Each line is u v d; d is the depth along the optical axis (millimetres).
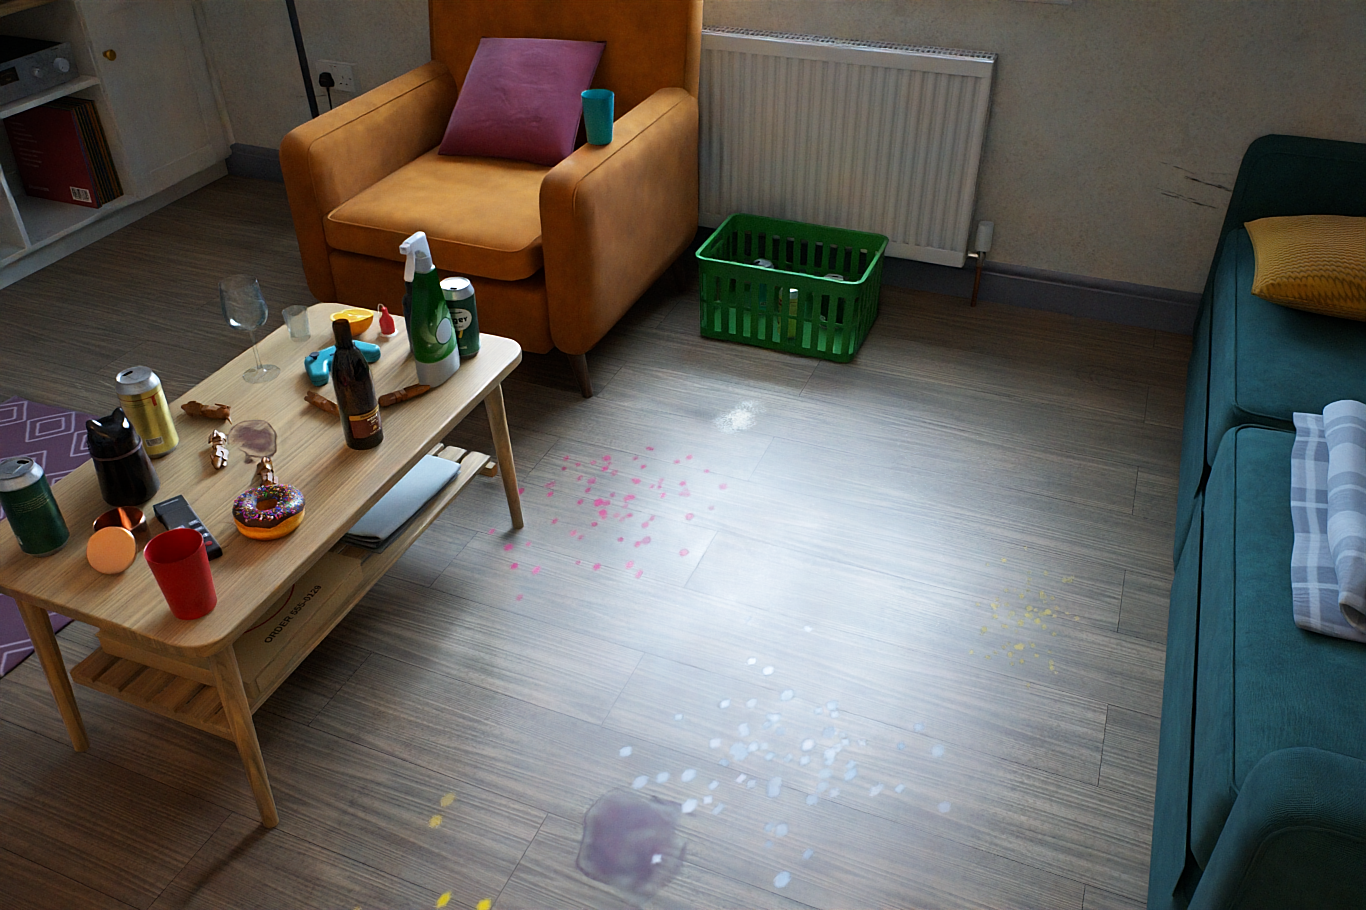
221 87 3892
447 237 2597
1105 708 1951
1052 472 2521
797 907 1645
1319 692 1394
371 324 2174
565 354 2981
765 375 2880
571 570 2266
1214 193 2820
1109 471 2522
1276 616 1514
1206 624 1650
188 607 1512
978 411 2730
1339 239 2189
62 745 1910
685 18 2858
